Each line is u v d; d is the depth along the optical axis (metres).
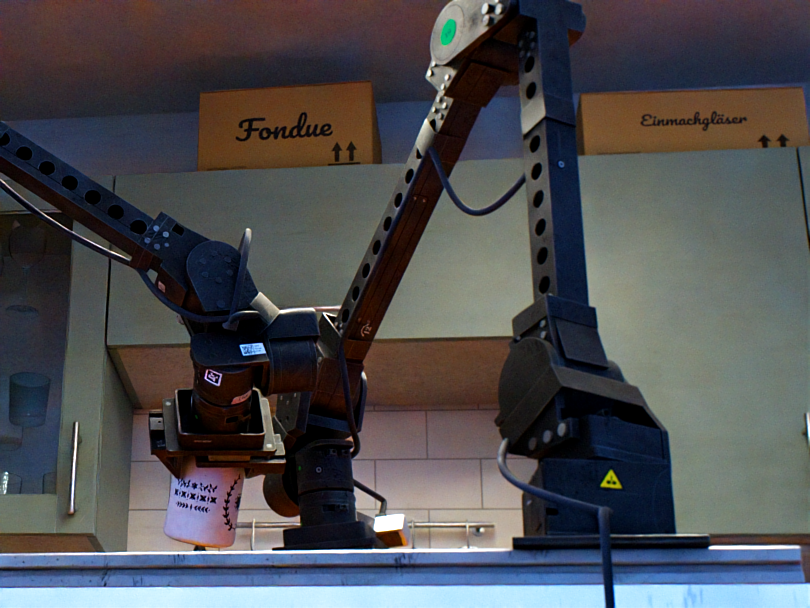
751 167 3.173
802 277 3.067
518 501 3.334
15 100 3.850
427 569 1.327
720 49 3.503
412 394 3.403
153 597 1.350
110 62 3.685
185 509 1.758
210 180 3.380
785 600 1.239
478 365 3.254
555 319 1.436
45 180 1.722
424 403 3.442
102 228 1.721
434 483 3.381
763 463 2.944
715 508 2.929
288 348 1.656
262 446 1.703
